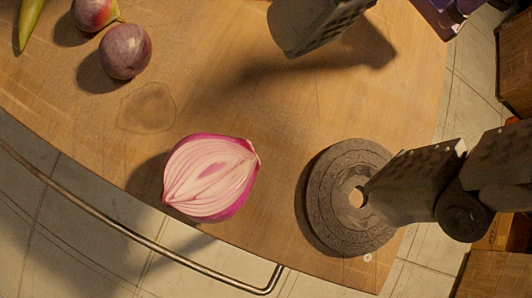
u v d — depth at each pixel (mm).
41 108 250
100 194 1004
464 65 1439
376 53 328
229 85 290
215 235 264
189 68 286
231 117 285
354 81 316
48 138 247
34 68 254
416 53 341
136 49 234
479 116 1397
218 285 1026
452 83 1389
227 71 292
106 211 998
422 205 54
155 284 983
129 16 284
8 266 845
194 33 293
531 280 715
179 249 1025
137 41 234
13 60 249
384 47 332
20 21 234
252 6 310
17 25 256
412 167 59
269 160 284
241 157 235
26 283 854
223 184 227
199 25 296
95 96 264
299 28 60
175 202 224
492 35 1575
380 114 315
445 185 52
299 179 286
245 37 302
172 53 285
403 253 1174
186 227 1045
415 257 1182
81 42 270
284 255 271
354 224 279
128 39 228
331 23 57
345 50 321
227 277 303
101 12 241
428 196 52
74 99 259
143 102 272
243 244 267
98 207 994
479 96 1424
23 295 836
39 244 908
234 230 268
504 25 1462
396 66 331
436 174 51
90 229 972
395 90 324
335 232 272
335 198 279
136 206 1024
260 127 288
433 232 1219
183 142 218
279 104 296
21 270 862
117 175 256
